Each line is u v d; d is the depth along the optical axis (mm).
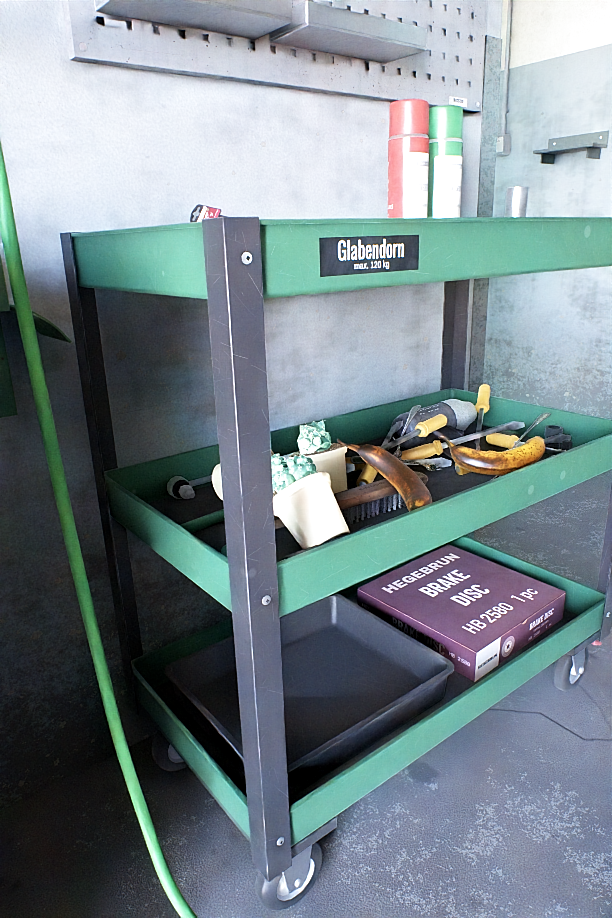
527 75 2650
